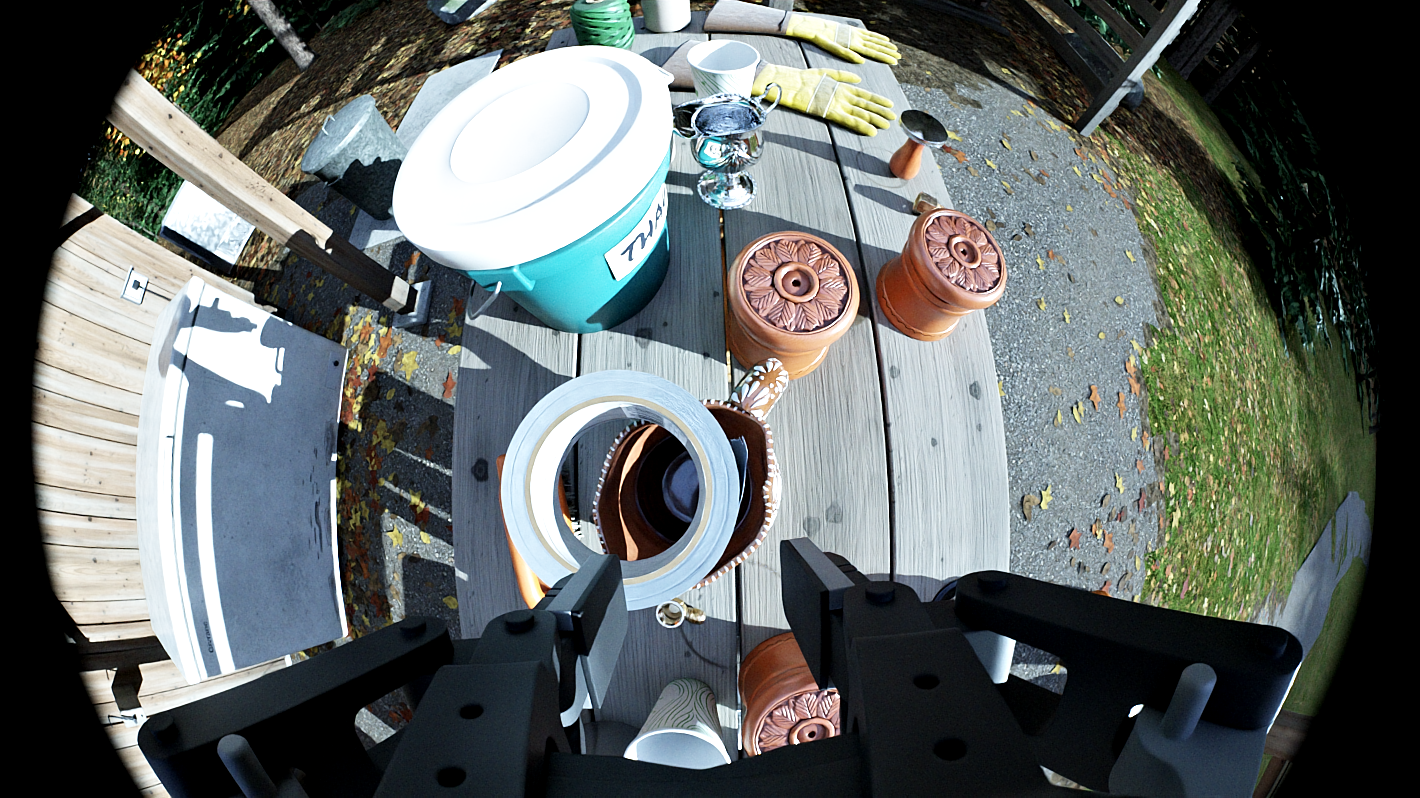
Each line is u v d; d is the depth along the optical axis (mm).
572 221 197
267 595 712
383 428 1211
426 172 205
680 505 353
